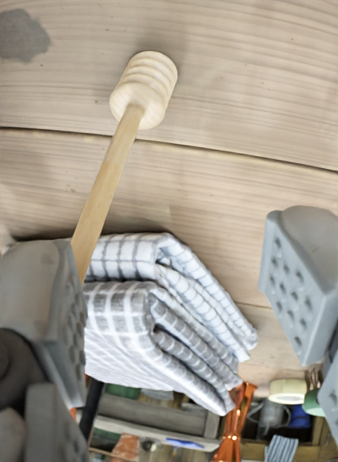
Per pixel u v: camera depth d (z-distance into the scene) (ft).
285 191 0.618
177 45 0.451
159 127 0.570
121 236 0.746
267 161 0.580
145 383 1.064
